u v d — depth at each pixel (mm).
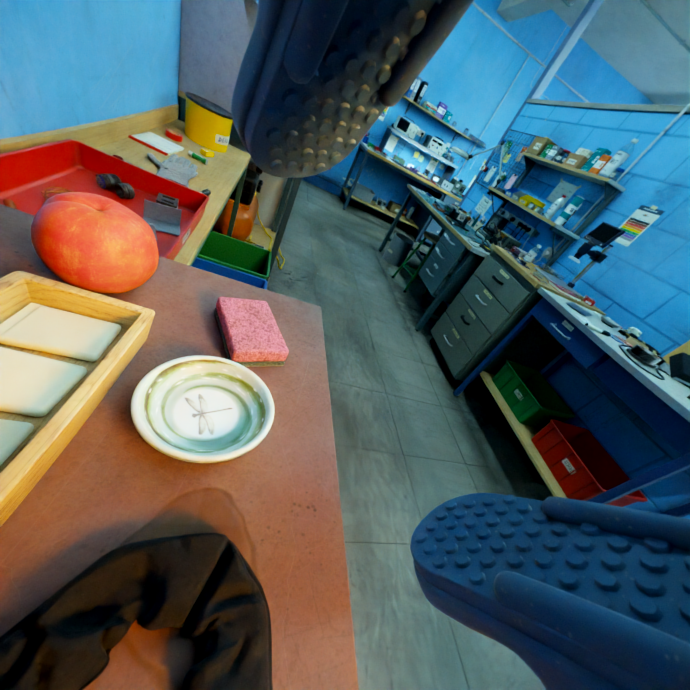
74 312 251
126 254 264
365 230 4250
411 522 1299
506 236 2503
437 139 4451
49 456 173
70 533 167
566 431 1686
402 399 1880
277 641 170
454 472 1618
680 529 51
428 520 79
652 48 3776
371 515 1245
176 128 1300
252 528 203
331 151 76
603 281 2007
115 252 258
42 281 238
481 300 2096
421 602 1090
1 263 272
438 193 4805
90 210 253
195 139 1271
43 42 649
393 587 1085
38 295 241
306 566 201
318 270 2690
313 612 185
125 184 705
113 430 211
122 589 156
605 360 1366
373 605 1020
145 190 775
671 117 1946
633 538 54
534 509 69
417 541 72
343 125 68
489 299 2032
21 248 293
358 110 66
